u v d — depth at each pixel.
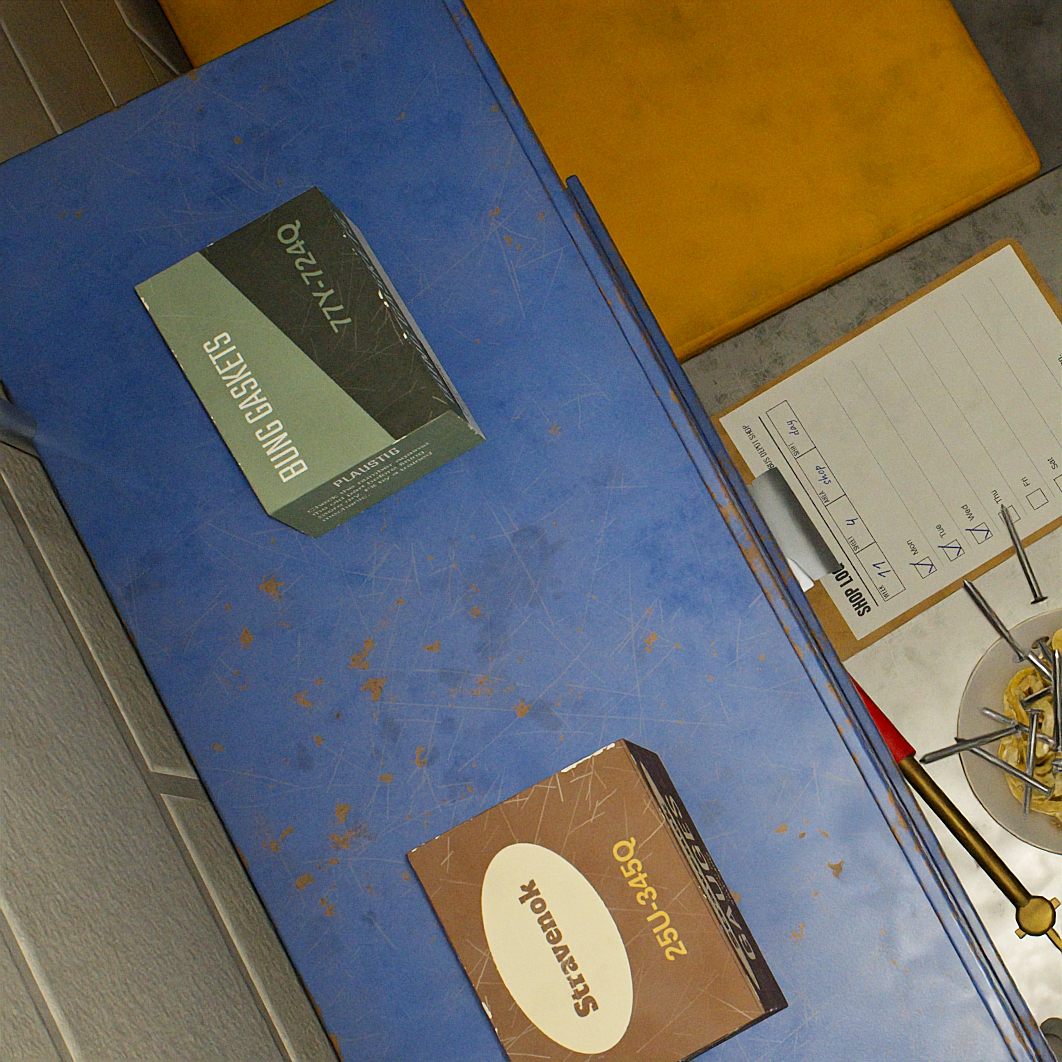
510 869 0.896
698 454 0.991
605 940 0.891
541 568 0.995
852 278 1.781
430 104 1.028
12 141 1.339
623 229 1.933
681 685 0.987
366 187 1.022
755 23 1.961
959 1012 0.966
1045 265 1.783
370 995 0.967
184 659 0.989
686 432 0.992
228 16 1.962
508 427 1.005
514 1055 0.885
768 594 0.981
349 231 0.976
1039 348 1.768
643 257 1.929
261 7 1.963
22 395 1.007
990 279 1.776
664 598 0.993
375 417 0.944
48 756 0.892
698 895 0.894
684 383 1.324
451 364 1.010
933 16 1.962
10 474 1.027
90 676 0.985
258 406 0.945
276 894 0.974
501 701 0.986
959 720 1.671
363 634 0.991
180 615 0.992
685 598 0.993
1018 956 1.700
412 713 0.986
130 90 1.763
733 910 0.953
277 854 0.976
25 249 1.018
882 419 1.759
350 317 0.951
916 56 1.956
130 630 0.992
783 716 0.985
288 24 1.034
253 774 0.982
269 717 0.985
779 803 0.979
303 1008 1.021
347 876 0.975
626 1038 0.886
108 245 1.018
